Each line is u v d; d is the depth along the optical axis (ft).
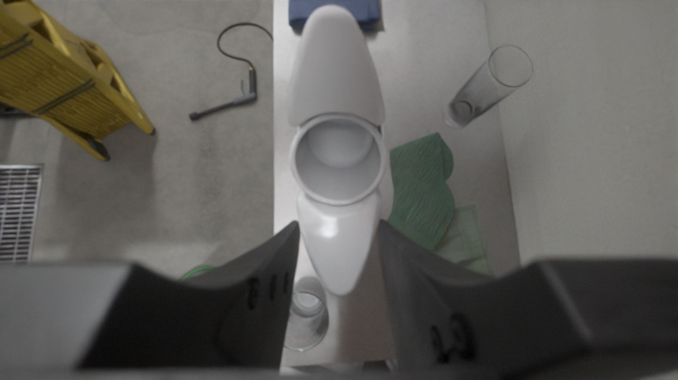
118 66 4.713
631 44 0.988
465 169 1.641
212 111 4.607
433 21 1.796
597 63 1.110
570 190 1.248
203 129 4.614
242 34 4.942
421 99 1.700
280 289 0.354
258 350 0.273
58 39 3.351
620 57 1.025
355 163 0.608
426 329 0.251
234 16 4.992
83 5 4.862
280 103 1.644
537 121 1.426
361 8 1.697
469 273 0.248
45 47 2.975
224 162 4.542
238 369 0.232
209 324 0.179
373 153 0.542
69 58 3.243
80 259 4.175
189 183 4.454
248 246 4.344
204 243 4.314
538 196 1.435
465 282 0.203
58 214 4.264
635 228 0.993
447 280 0.218
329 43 0.317
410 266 0.291
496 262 1.559
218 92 4.736
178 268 4.232
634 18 0.976
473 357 0.174
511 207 1.618
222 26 4.946
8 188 4.318
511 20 1.594
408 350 0.316
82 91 3.600
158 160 4.487
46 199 4.290
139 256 4.229
